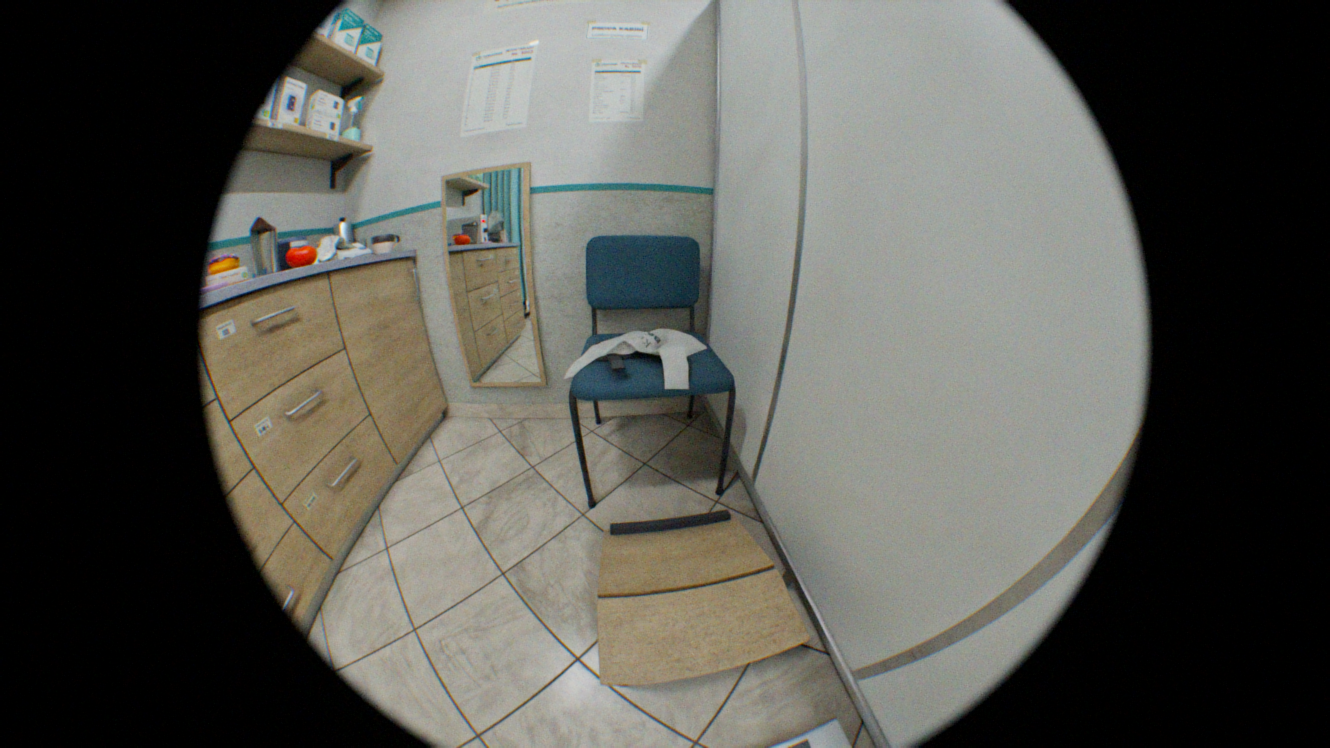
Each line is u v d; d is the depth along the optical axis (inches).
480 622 14.07
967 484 7.11
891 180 10.87
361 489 18.27
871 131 11.12
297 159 12.04
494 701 7.31
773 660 13.37
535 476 34.58
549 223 36.91
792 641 9.91
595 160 34.80
